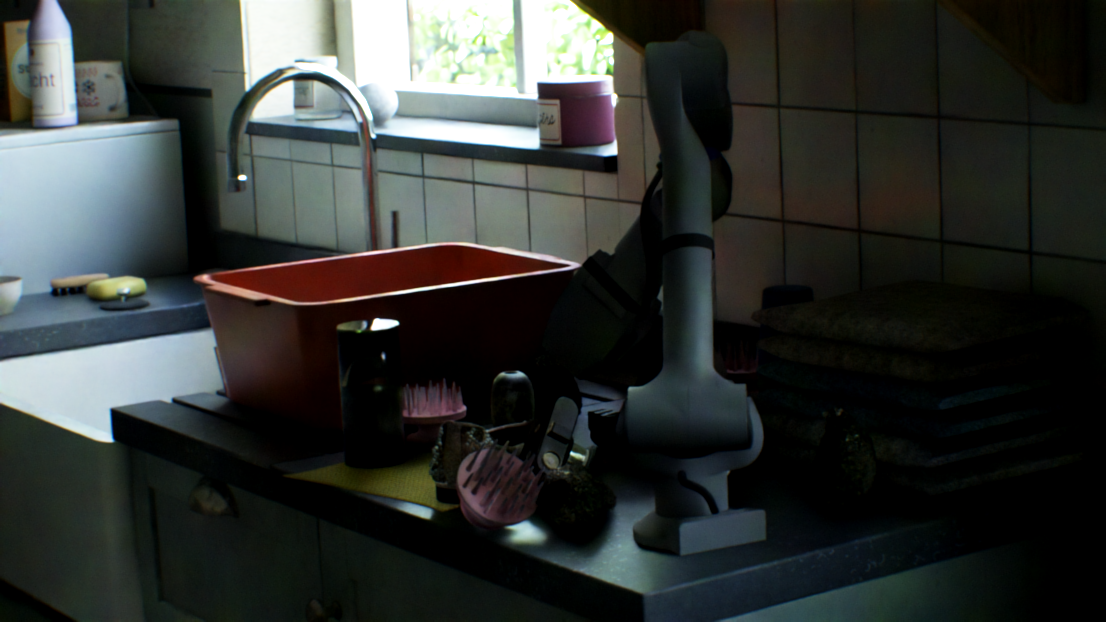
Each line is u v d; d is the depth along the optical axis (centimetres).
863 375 227.2
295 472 246.0
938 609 216.2
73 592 300.0
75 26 435.7
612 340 253.7
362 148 335.9
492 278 270.5
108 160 385.7
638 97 294.5
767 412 256.8
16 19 459.3
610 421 255.9
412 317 265.8
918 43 251.5
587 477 218.1
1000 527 219.6
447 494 229.0
